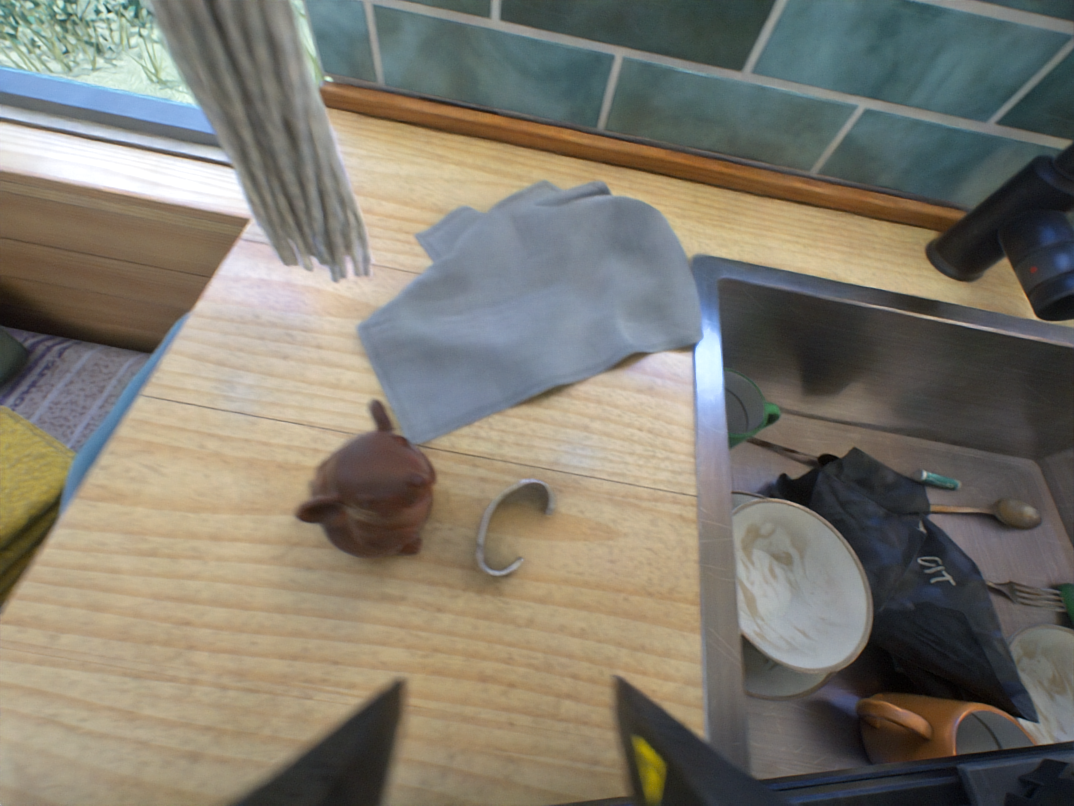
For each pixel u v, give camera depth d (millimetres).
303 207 219
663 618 261
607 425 314
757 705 421
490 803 215
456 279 341
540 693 237
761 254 413
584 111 420
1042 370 435
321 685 228
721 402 331
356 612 245
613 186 433
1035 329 405
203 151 545
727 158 440
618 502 290
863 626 392
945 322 400
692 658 253
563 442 305
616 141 434
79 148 533
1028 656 446
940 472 560
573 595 261
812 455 538
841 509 435
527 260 357
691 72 380
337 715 224
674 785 74
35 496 491
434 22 376
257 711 221
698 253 404
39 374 748
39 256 626
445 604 252
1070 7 311
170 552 248
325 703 225
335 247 241
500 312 342
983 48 337
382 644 240
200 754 211
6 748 205
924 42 339
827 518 445
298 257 352
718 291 407
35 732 208
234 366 303
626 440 311
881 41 343
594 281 361
